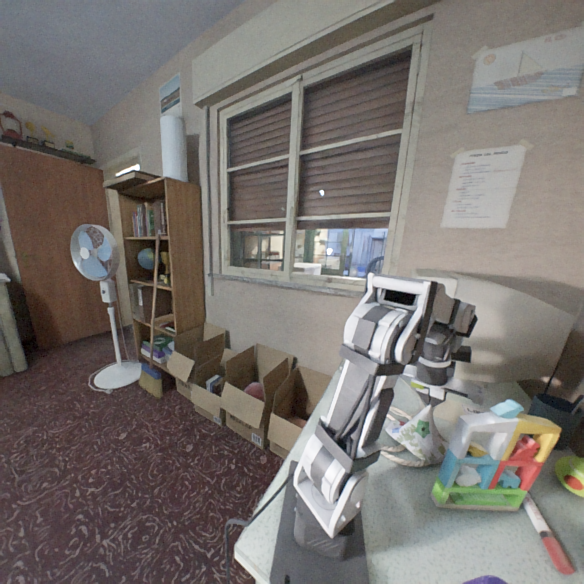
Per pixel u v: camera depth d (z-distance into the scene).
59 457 1.113
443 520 0.324
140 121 1.917
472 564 0.270
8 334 1.745
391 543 0.298
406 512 0.337
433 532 0.309
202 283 1.775
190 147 1.615
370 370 0.239
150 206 1.726
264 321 1.507
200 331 1.801
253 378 1.564
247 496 0.975
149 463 1.113
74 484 0.987
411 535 0.306
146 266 1.907
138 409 1.489
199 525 0.860
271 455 1.183
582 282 0.678
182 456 1.160
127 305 3.009
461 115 0.778
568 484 0.344
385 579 0.261
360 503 0.280
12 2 1.132
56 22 1.268
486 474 0.319
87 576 0.690
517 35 0.657
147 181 1.493
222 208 1.579
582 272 0.675
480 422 0.298
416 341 0.247
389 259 1.030
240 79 1.187
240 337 1.673
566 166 0.655
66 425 1.321
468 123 0.771
